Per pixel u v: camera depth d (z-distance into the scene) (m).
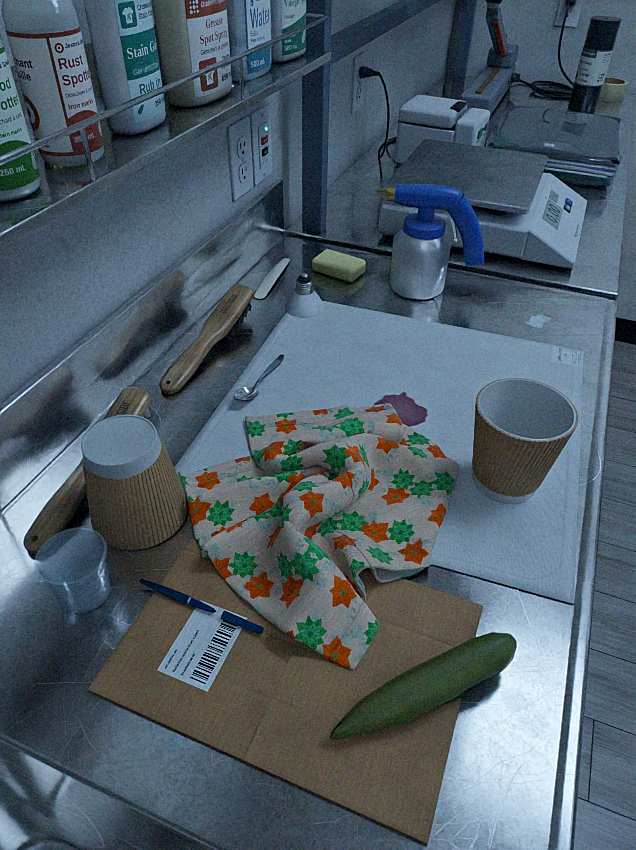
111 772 0.484
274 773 0.481
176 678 0.536
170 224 0.858
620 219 1.271
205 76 0.699
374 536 0.649
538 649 0.565
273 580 0.601
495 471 0.661
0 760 0.534
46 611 0.587
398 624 0.577
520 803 0.472
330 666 0.546
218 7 0.682
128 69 0.594
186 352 0.863
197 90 0.700
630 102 1.926
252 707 0.518
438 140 1.409
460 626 0.577
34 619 0.581
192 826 0.457
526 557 0.639
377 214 1.274
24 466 0.689
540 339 0.941
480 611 0.589
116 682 0.533
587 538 0.658
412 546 0.633
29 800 0.584
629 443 2.090
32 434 0.688
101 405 0.792
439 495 0.670
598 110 1.856
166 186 0.826
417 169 1.189
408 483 0.698
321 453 0.676
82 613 0.586
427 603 0.594
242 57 0.716
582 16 1.948
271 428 0.775
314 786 0.474
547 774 0.487
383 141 1.617
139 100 0.570
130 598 0.599
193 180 0.883
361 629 0.559
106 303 0.773
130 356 0.823
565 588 0.611
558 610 0.595
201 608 0.581
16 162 0.491
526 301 1.024
